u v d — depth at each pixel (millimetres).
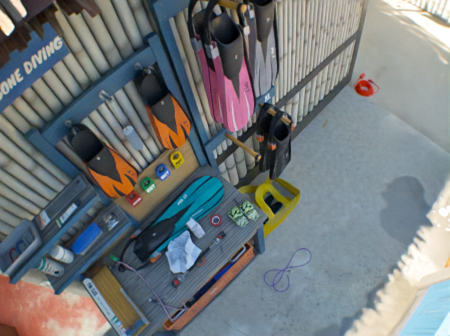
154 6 777
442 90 2541
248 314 1912
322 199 2222
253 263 2077
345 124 2507
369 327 1731
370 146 2370
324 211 2175
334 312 1825
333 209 2171
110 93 886
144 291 1324
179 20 948
